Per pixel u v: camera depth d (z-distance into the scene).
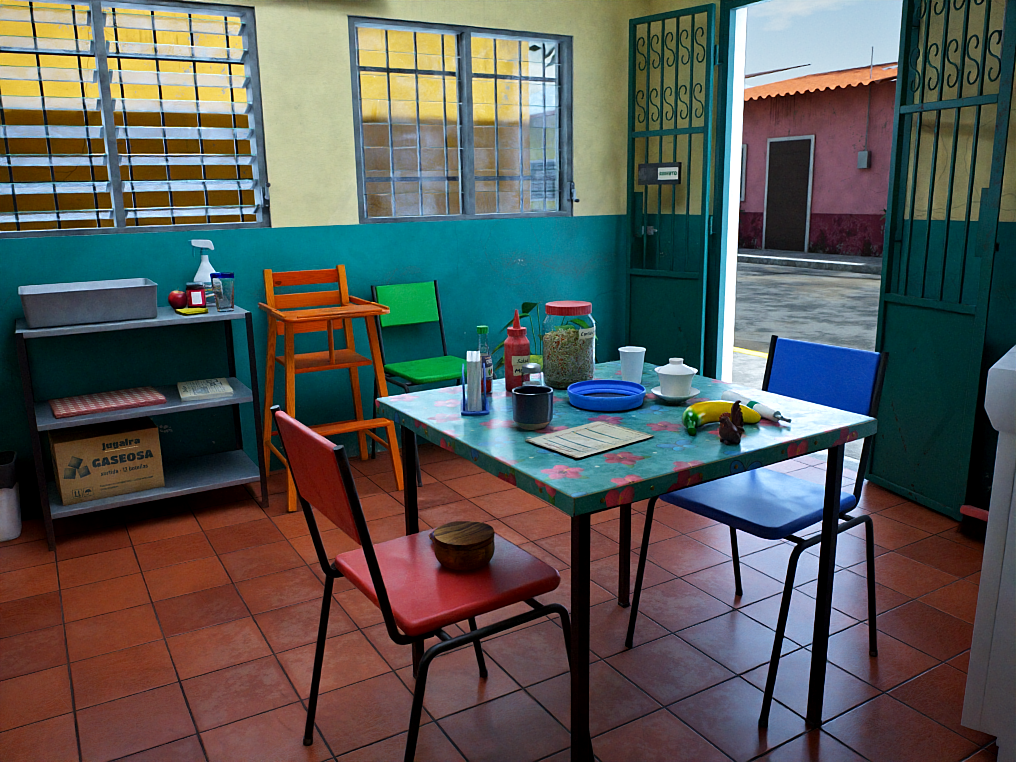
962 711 1.778
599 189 4.381
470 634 1.509
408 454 1.974
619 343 4.650
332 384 3.822
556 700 2.020
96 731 1.925
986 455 3.079
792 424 1.688
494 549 1.719
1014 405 1.600
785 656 2.188
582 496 1.321
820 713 1.896
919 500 3.190
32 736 1.908
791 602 2.474
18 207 4.274
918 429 3.173
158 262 3.339
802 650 2.214
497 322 4.215
